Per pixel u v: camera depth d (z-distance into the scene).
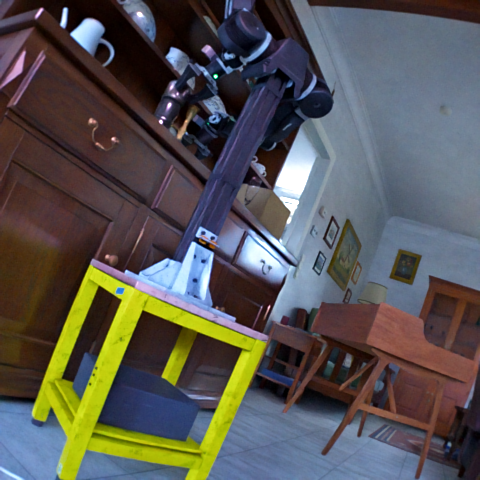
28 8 1.152
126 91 1.051
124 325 0.802
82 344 1.195
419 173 4.667
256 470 1.407
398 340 2.087
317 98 1.213
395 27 2.722
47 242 1.007
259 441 1.847
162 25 1.688
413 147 4.205
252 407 2.649
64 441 0.970
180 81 1.252
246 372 0.990
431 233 5.997
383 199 5.697
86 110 0.978
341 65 3.371
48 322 1.068
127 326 0.806
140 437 0.876
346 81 3.555
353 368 3.590
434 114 3.505
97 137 1.034
